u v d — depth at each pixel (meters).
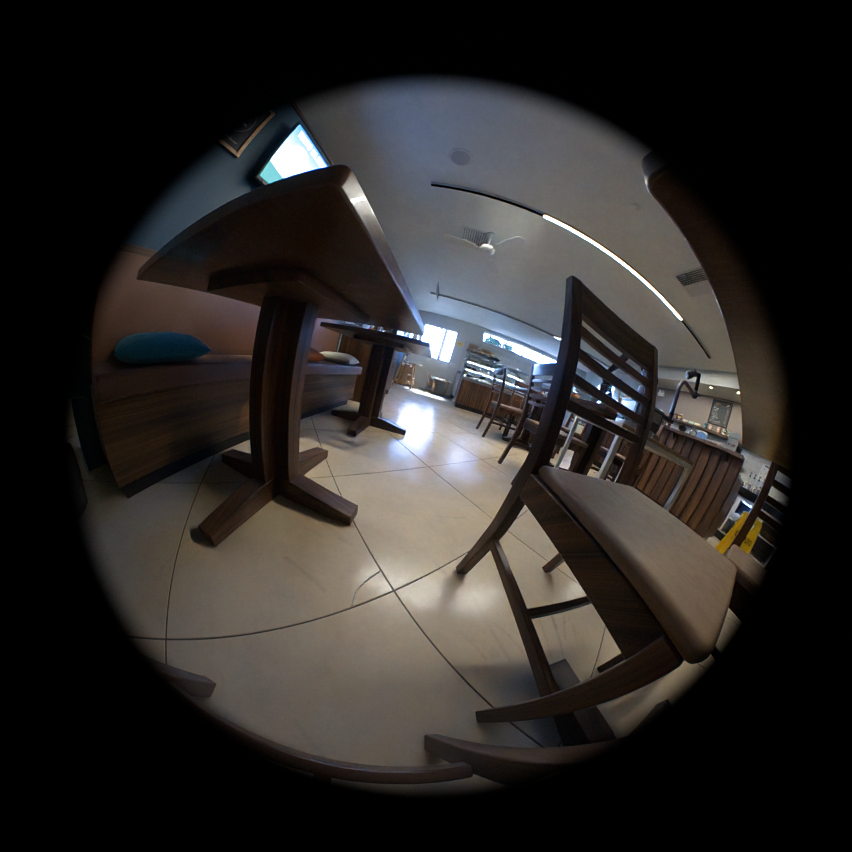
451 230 1.899
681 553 0.120
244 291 0.314
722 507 0.641
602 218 0.801
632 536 0.157
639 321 1.936
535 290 2.791
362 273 0.286
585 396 6.224
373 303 0.473
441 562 0.585
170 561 0.195
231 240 0.128
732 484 0.574
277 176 0.356
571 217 0.998
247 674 0.116
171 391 0.342
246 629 0.199
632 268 1.131
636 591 0.103
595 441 1.308
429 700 0.188
